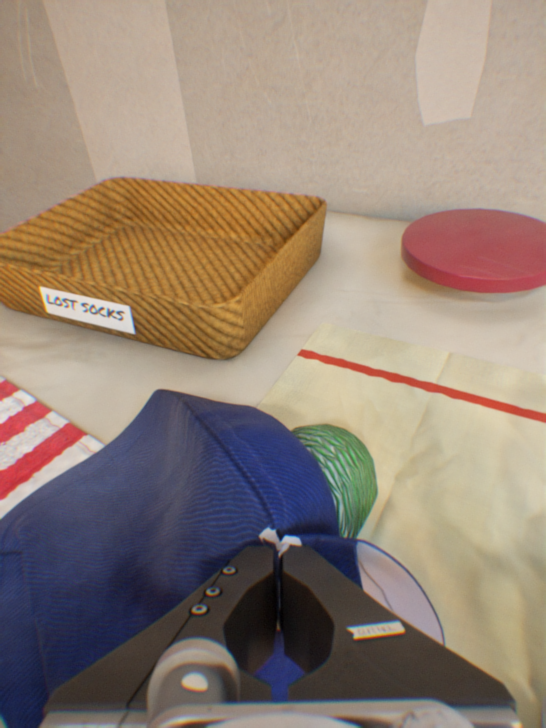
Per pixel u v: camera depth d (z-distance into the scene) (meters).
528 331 0.376
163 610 0.186
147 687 0.099
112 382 0.366
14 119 0.740
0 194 0.862
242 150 0.590
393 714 0.074
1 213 0.892
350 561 0.163
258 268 0.473
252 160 0.591
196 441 0.213
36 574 0.231
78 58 0.624
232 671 0.090
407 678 0.100
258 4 0.489
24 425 0.332
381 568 0.167
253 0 0.489
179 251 0.514
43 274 0.389
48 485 0.288
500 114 0.446
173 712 0.076
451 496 0.269
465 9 0.415
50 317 0.430
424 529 0.255
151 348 0.395
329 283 0.452
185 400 0.247
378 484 0.279
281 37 0.497
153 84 0.595
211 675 0.088
